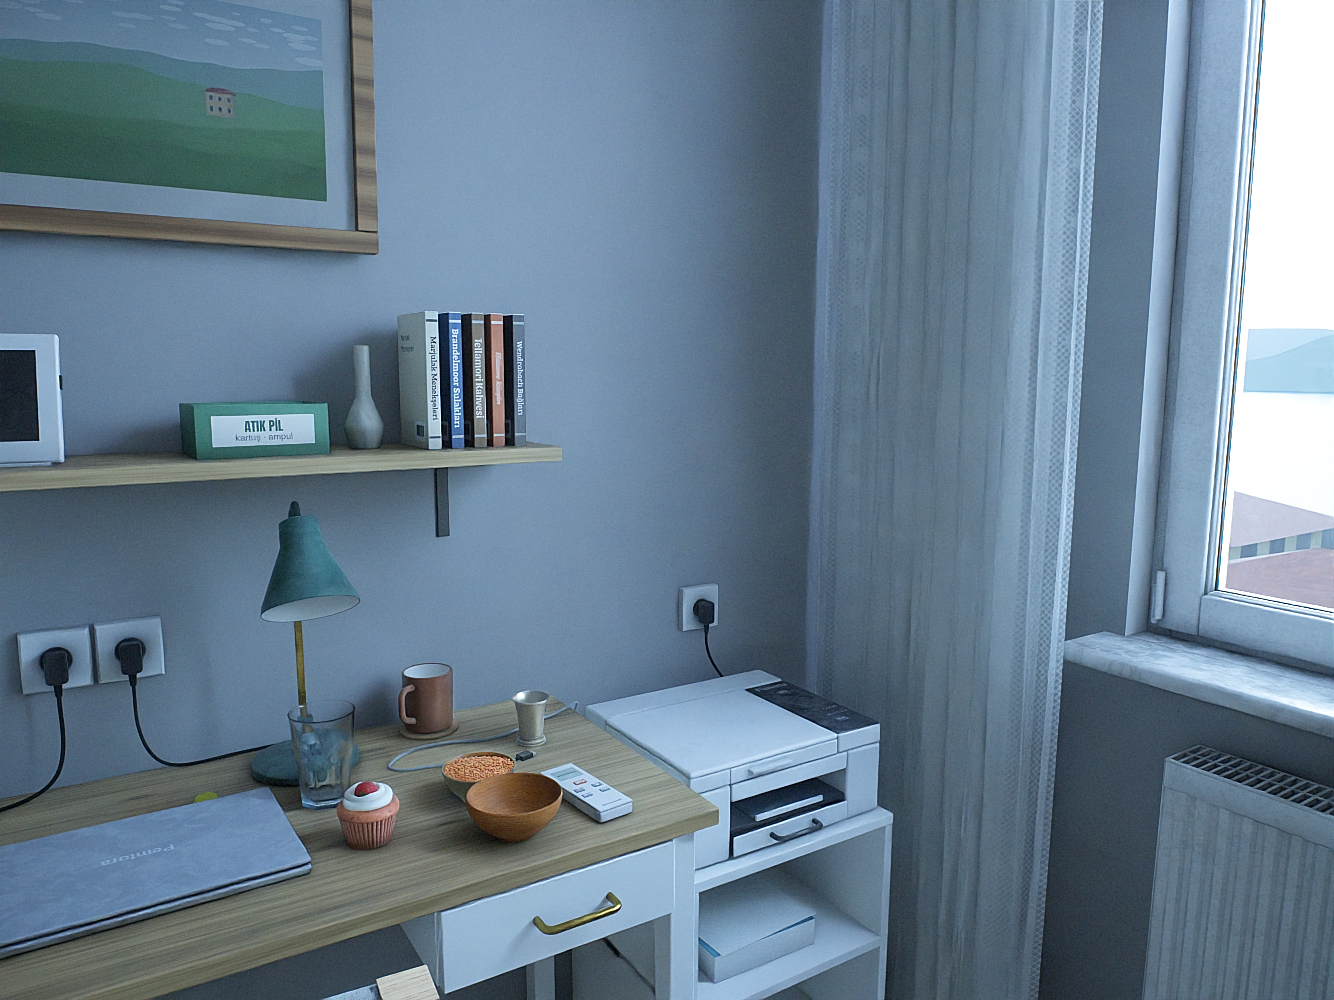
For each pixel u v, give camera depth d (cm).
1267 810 132.7
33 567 125.6
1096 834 171.2
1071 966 177.6
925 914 178.1
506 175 154.9
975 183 155.4
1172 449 159.2
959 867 171.4
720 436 185.0
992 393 156.4
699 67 172.2
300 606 129.9
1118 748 166.3
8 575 124.1
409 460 130.7
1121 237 159.0
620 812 121.6
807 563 201.5
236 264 134.6
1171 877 145.7
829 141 190.8
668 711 166.5
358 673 151.6
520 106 154.7
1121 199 158.4
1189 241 153.9
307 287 140.2
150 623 132.6
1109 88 158.6
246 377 137.2
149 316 129.5
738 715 164.7
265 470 120.6
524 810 120.4
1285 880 131.5
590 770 135.9
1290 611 146.3
